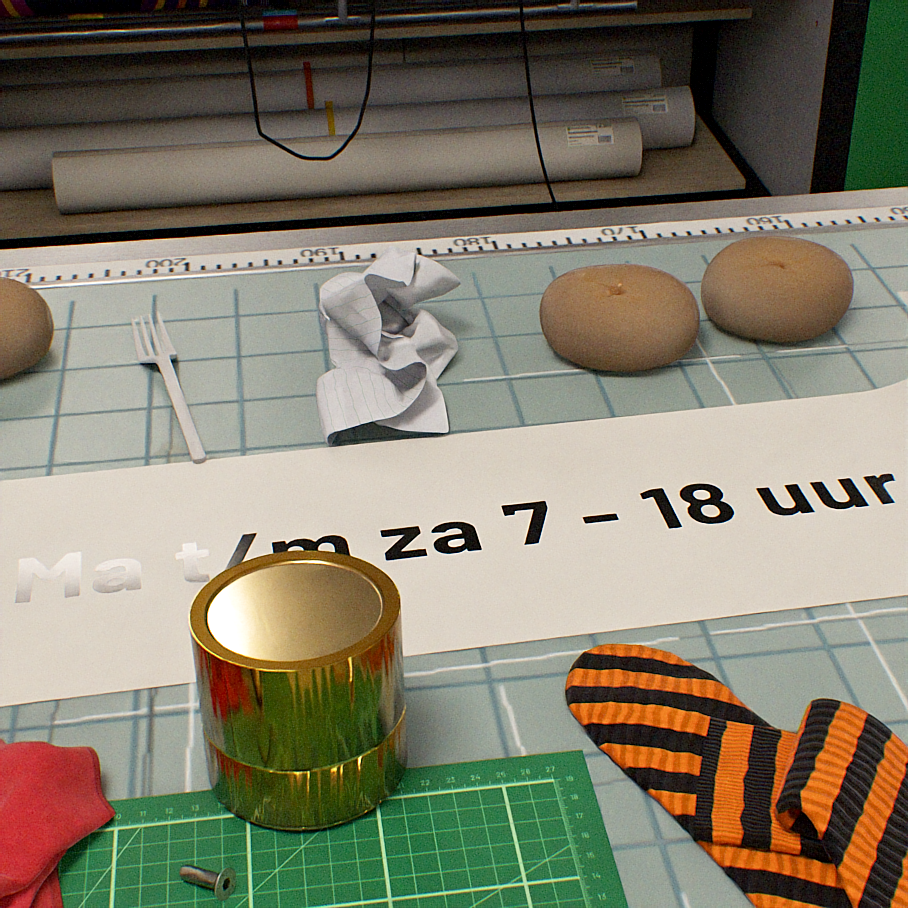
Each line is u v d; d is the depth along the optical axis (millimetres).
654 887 579
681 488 794
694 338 901
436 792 615
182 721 656
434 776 623
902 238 1033
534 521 771
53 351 920
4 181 2842
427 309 958
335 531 766
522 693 668
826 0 2534
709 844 591
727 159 2980
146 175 2751
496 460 817
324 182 2798
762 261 926
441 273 898
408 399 842
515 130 2835
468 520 773
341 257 1019
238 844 594
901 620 706
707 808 600
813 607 714
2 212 2814
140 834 599
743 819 594
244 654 571
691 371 892
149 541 761
